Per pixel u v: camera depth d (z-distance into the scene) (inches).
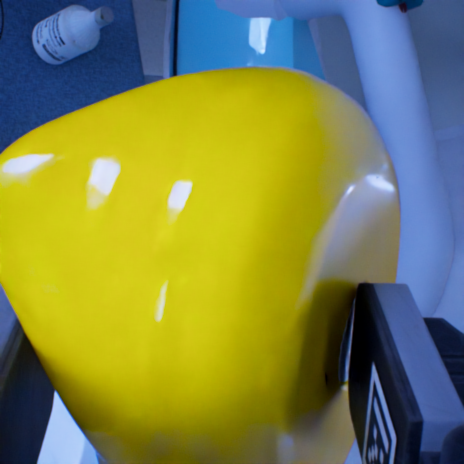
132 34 18.93
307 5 18.77
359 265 5.15
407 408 3.90
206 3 20.07
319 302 4.46
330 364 4.98
